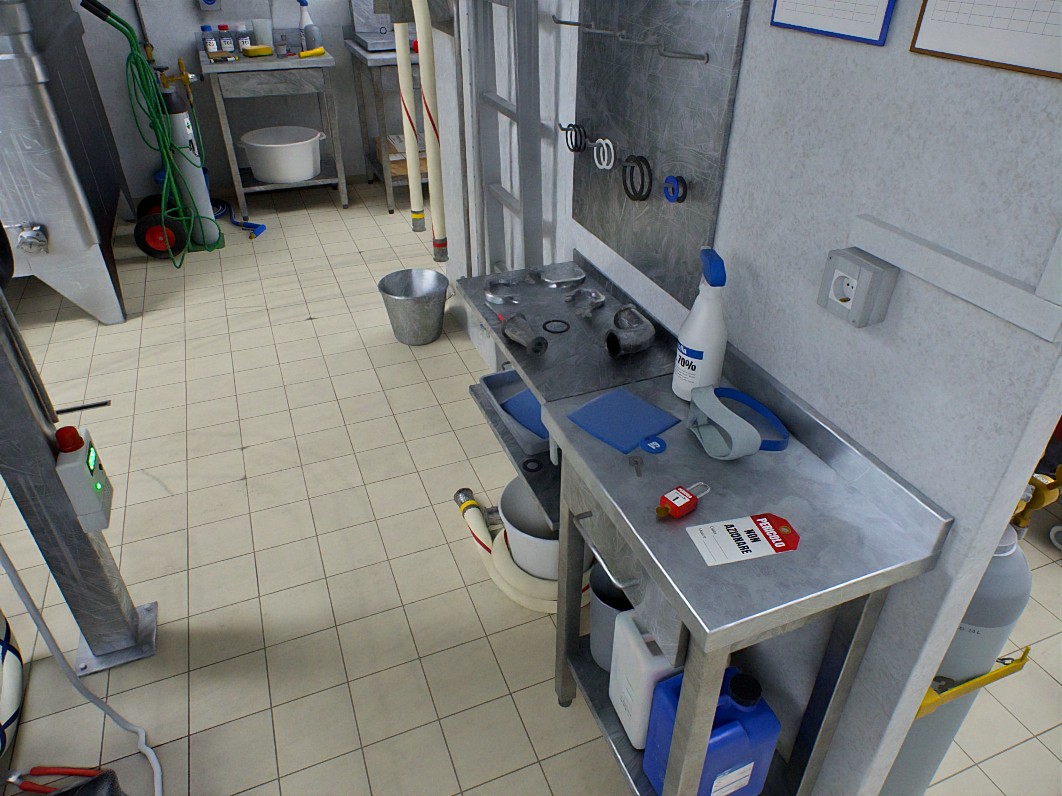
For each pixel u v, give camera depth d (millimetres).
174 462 2515
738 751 1234
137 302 3532
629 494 1112
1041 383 839
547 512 1628
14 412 1470
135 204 4650
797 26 1059
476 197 2467
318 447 2586
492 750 1658
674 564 993
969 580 1028
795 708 1438
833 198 1073
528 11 1755
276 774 1614
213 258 3979
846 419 1140
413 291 3293
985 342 893
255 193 4870
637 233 1601
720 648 987
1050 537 2202
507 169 2336
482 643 1897
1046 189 791
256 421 2716
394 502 2346
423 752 1654
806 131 1096
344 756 1646
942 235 918
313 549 2174
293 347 3176
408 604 2002
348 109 4847
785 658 1434
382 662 1849
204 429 2674
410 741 1675
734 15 1169
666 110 1401
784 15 1077
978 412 922
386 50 4268
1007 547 1156
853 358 1100
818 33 1025
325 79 4220
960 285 884
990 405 905
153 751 1659
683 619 956
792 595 949
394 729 1699
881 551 1015
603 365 1523
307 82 4180
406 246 4134
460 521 2273
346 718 1723
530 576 1950
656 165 1473
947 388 957
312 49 4260
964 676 1253
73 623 1953
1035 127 789
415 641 1902
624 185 1528
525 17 1759
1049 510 2327
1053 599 2030
